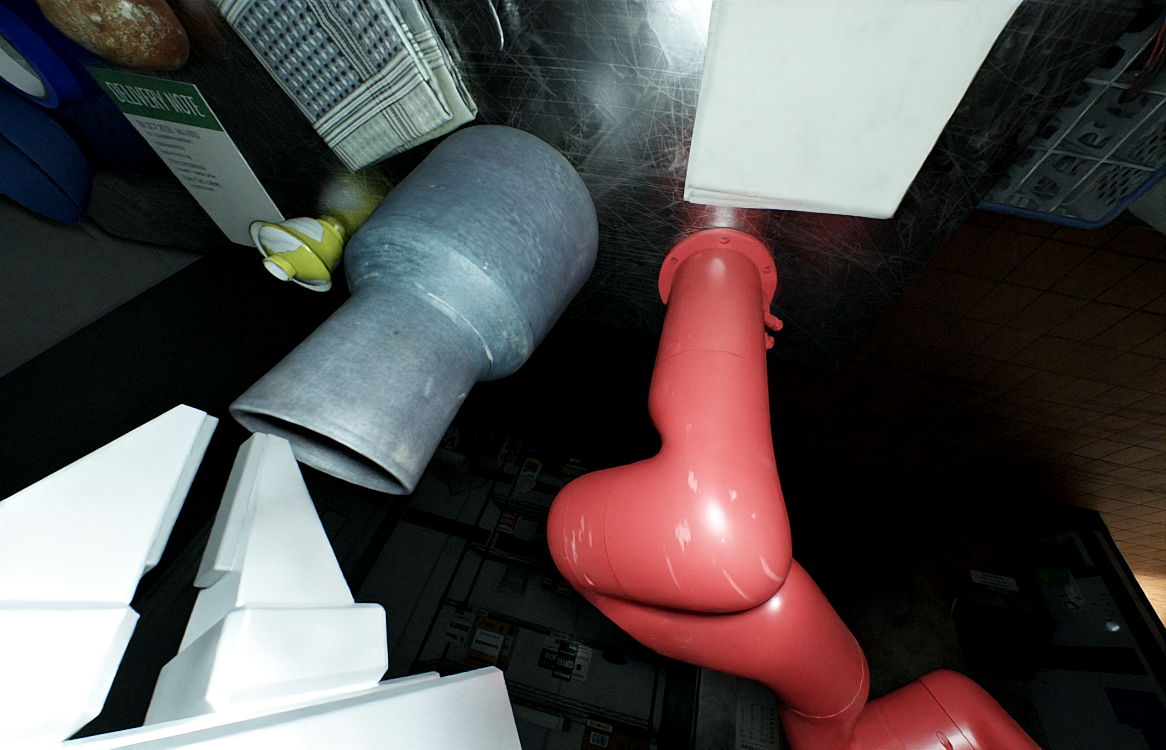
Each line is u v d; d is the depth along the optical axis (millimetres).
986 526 2413
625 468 231
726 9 201
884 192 261
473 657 1996
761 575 158
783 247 321
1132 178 565
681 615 246
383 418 152
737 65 223
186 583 1405
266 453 60
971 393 1483
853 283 332
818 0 189
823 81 219
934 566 1995
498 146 223
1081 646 1802
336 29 243
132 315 1165
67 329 970
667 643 255
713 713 1554
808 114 235
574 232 252
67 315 965
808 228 302
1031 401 1435
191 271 1303
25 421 978
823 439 2018
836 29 199
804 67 216
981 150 229
